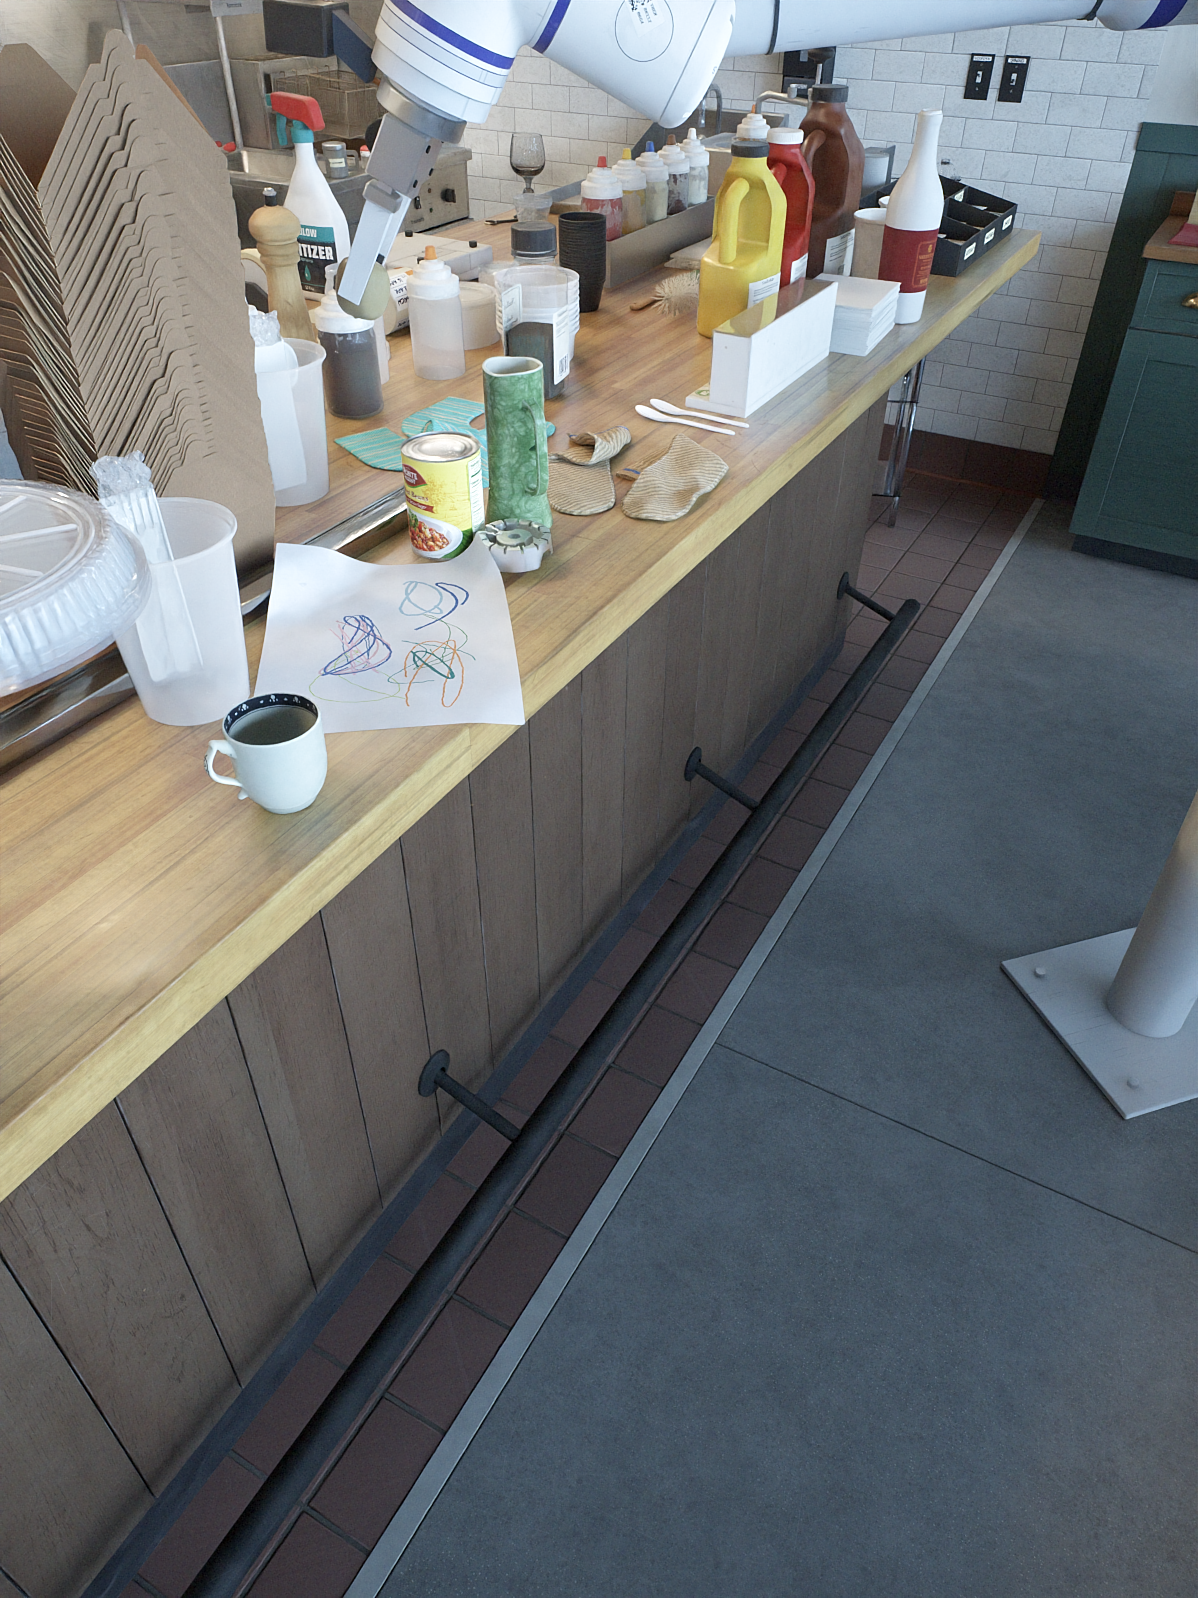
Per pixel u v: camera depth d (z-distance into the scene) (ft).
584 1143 5.917
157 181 2.689
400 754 2.747
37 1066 1.999
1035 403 12.015
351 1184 4.861
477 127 13.441
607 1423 4.814
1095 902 7.388
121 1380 3.831
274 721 2.592
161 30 11.738
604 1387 4.932
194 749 2.757
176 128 2.714
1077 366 11.615
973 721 9.040
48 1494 3.675
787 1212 5.604
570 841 5.793
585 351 5.287
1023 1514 4.553
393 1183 5.228
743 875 7.571
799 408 4.699
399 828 2.706
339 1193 4.790
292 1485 3.977
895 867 7.644
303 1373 4.970
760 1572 4.386
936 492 12.635
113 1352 3.742
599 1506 4.563
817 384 4.941
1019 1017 6.610
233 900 2.338
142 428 2.935
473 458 3.421
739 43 3.069
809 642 8.727
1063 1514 4.554
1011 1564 4.414
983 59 10.560
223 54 12.083
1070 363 11.628
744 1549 4.447
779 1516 4.540
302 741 2.427
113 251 2.671
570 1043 6.435
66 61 10.971
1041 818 8.073
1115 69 10.123
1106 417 10.448
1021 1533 4.499
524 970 5.799
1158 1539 4.486
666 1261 5.395
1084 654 9.877
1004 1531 4.504
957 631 10.169
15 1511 3.554
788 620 8.025
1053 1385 4.954
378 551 3.617
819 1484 4.634
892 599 10.647
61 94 2.864
